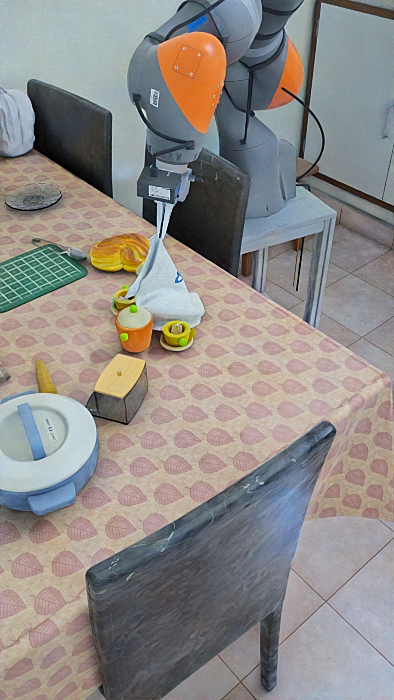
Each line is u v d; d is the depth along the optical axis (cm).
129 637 87.2
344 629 158.7
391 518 134.6
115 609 77.7
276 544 102.4
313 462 87.9
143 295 131.6
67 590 87.9
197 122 105.8
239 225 149.6
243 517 82.2
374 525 181.0
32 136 193.3
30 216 165.2
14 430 99.0
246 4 111.2
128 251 143.4
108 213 166.0
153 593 81.3
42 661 86.5
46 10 193.4
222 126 171.8
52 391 113.0
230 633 116.4
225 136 173.2
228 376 119.6
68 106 182.4
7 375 118.6
